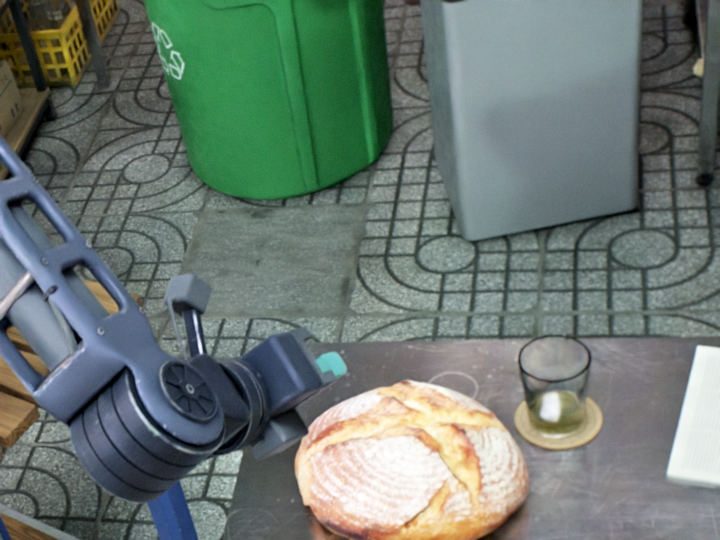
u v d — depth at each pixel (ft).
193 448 2.623
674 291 8.336
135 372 2.637
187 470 2.690
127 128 11.624
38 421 9.036
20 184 2.785
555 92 8.327
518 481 4.288
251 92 9.507
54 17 12.742
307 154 9.806
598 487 4.395
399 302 8.954
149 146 11.302
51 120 12.077
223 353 9.048
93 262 2.777
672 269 8.488
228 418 2.797
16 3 11.274
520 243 9.073
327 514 4.436
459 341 5.088
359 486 4.332
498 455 4.282
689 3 10.369
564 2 7.901
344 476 4.381
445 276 9.027
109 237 10.448
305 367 2.924
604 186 8.817
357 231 9.657
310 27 9.152
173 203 10.563
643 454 4.447
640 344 4.824
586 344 4.896
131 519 8.125
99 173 11.194
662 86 9.979
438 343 5.111
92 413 2.699
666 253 8.613
